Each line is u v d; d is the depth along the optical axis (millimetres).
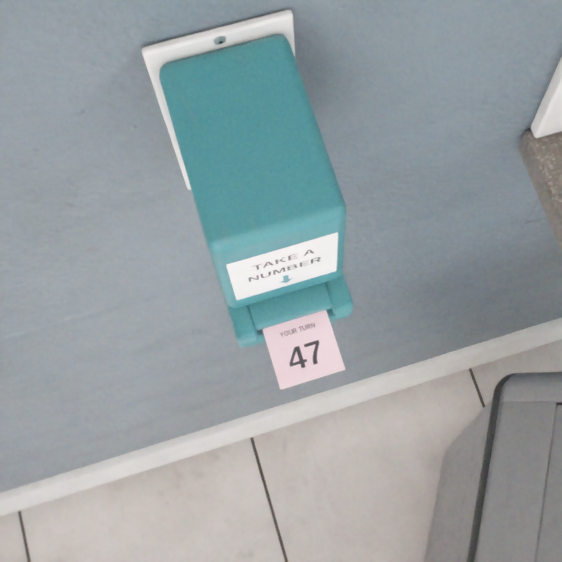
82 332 988
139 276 893
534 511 1063
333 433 1787
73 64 554
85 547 1707
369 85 690
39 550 1704
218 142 546
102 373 1147
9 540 1709
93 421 1350
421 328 1459
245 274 572
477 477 1241
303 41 608
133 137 653
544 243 1232
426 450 1779
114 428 1431
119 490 1743
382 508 1741
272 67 564
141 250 838
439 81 719
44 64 545
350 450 1776
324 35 609
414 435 1789
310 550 1713
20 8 494
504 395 1160
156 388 1292
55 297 876
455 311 1426
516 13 661
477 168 910
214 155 543
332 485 1754
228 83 560
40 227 734
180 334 1101
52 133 615
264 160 543
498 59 716
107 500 1736
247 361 1311
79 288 874
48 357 1028
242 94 557
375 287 1174
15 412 1184
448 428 1794
